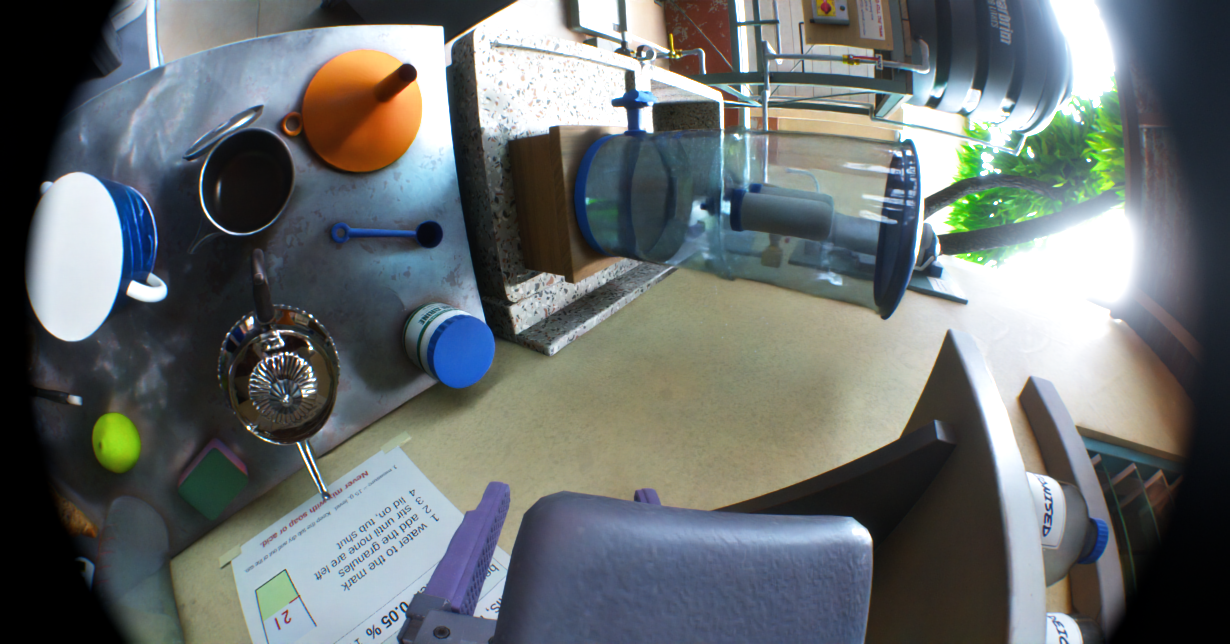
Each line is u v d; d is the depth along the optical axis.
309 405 0.262
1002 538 0.056
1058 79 0.366
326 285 0.341
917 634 0.072
